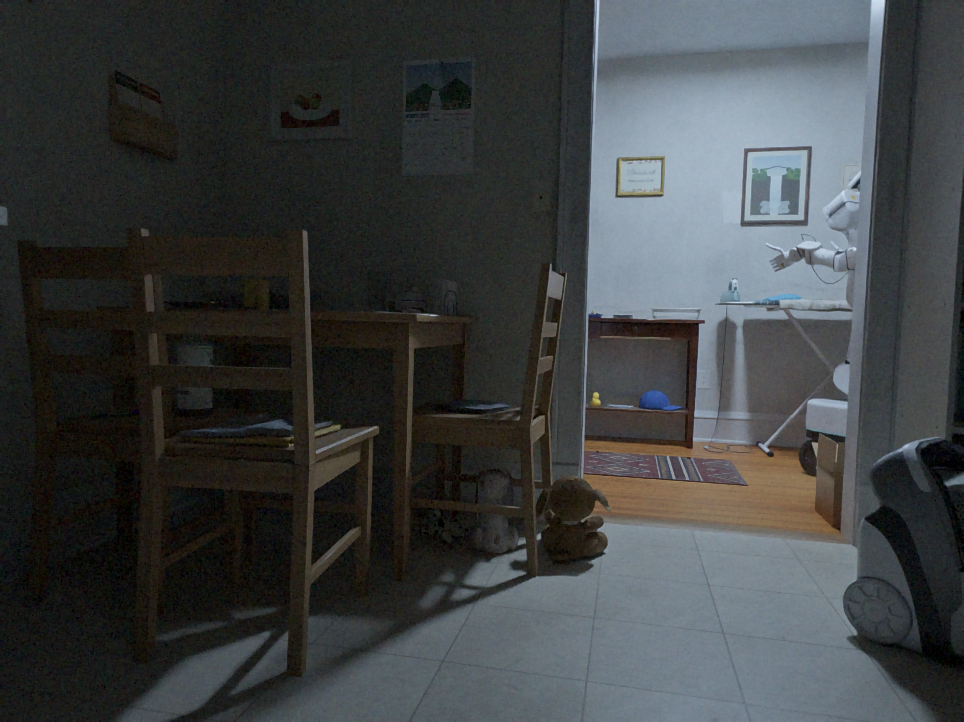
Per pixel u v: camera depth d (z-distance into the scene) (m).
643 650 1.507
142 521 1.412
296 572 1.367
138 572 1.411
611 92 4.333
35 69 1.868
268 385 1.361
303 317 1.322
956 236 1.848
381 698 1.291
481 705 1.275
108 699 1.273
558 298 2.142
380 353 2.624
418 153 2.544
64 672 1.365
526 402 1.908
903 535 1.533
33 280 1.634
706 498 2.867
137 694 1.290
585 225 2.407
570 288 2.434
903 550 1.533
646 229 4.329
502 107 2.472
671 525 2.442
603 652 1.493
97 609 1.657
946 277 1.896
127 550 2.069
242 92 2.694
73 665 1.393
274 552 2.080
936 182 1.983
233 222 2.732
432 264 2.560
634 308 4.371
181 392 1.826
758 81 4.142
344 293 2.644
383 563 2.006
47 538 1.701
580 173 2.405
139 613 1.409
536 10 2.428
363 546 1.745
